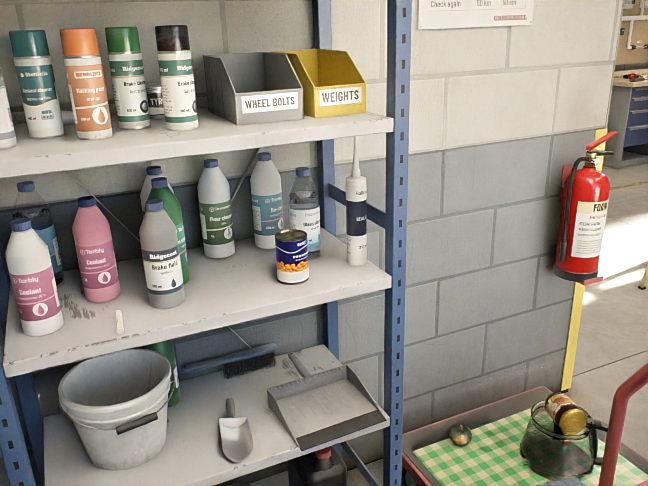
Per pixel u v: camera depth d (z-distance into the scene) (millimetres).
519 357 2323
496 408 2113
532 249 2164
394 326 1442
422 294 2009
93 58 1084
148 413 1346
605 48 2006
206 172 1465
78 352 1132
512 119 1935
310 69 1501
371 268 1439
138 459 1381
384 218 1411
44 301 1156
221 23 1459
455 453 1901
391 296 1414
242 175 1603
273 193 1530
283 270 1356
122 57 1164
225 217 1498
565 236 2046
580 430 1758
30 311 1151
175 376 1591
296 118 1274
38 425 1541
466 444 1939
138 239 1531
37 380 1545
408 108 1266
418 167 1838
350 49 1622
